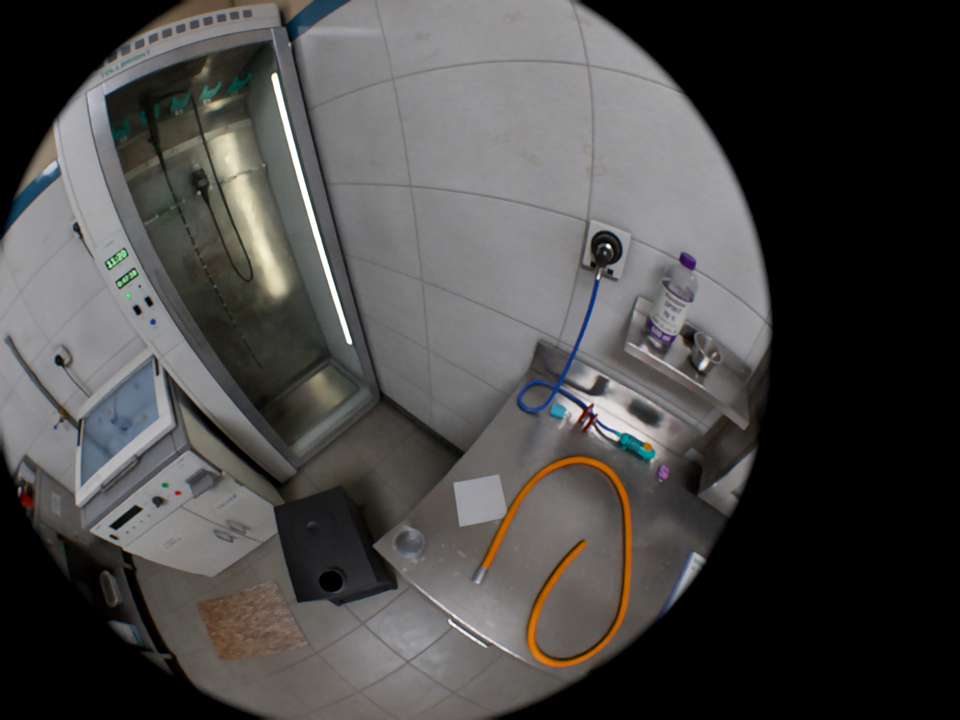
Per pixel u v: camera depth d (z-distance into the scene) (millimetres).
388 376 1508
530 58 255
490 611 309
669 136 166
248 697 395
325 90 622
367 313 1277
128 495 546
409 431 1592
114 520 508
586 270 448
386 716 375
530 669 454
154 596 803
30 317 517
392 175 689
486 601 327
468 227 621
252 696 409
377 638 761
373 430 1638
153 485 613
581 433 526
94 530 439
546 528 401
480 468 535
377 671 614
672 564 199
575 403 586
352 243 1038
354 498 1338
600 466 444
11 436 415
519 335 687
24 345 507
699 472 308
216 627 745
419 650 687
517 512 444
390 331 1211
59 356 676
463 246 668
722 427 247
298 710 382
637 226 313
